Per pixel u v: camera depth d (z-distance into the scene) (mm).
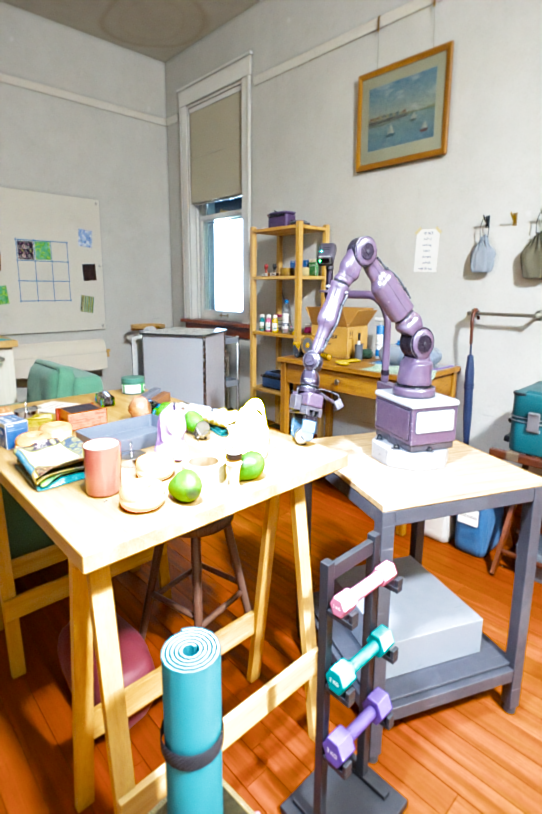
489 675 1438
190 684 737
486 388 2670
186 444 1246
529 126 2359
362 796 1226
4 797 1241
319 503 2944
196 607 1587
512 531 2401
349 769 1061
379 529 1208
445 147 2647
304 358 1347
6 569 1596
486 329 2631
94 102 4138
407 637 1409
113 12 3720
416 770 1317
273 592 2083
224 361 3257
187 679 735
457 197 2661
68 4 3618
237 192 4027
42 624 1877
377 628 1165
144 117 4475
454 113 2618
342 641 1554
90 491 1006
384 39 2869
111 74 4224
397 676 1415
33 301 4006
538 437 1999
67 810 1211
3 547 1590
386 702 1181
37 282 4007
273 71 3527
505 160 2458
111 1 3577
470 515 2330
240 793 1254
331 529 2628
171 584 1825
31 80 3799
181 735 755
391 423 1475
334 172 3255
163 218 4770
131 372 4759
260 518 2749
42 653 1729
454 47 2576
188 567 2264
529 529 1373
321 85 3248
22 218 3862
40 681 1606
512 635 1454
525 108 2362
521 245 2450
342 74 3115
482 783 1283
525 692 1573
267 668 1667
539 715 1489
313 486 3196
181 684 736
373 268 1353
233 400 4397
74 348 4098
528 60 2328
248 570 2243
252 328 3566
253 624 1544
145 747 1378
